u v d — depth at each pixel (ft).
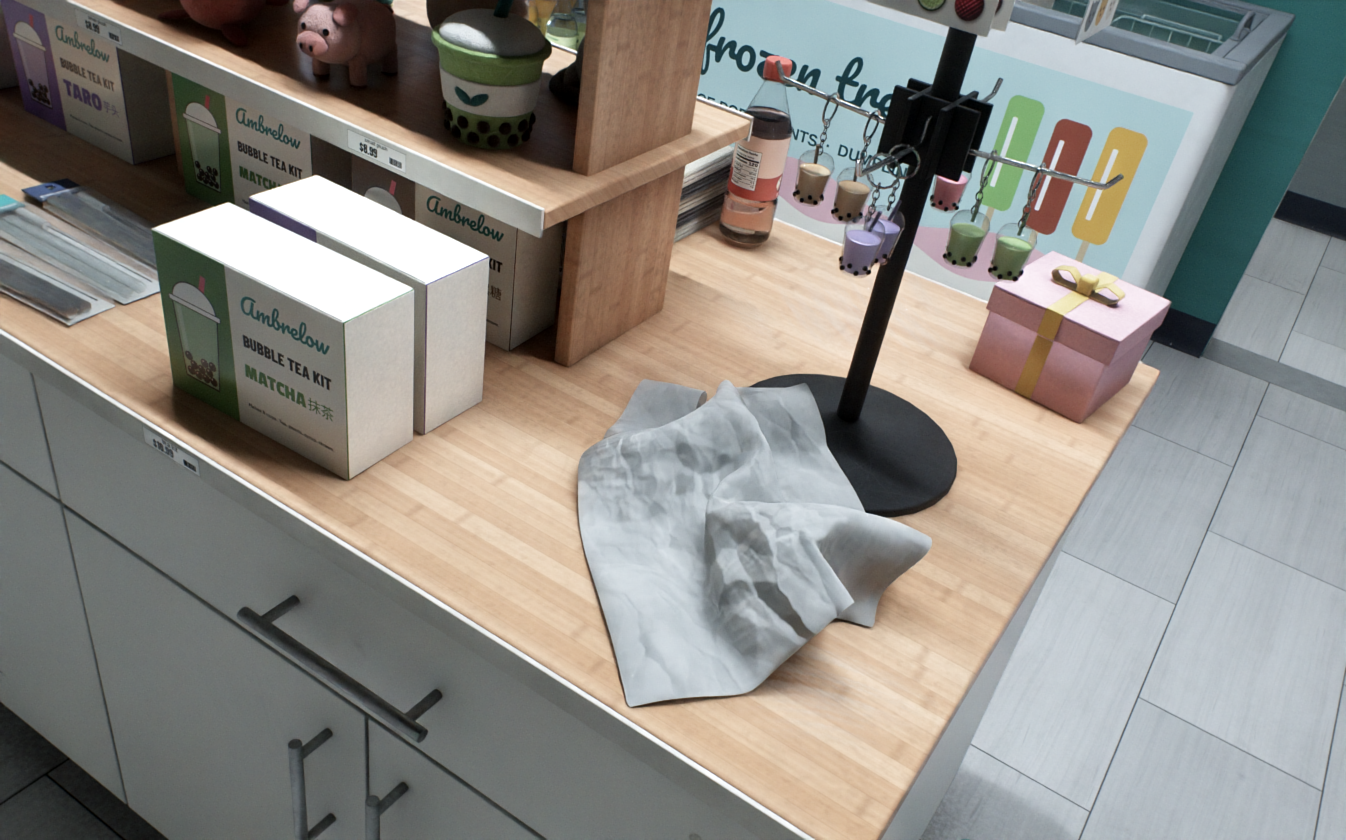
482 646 2.616
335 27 3.260
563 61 3.953
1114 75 7.325
